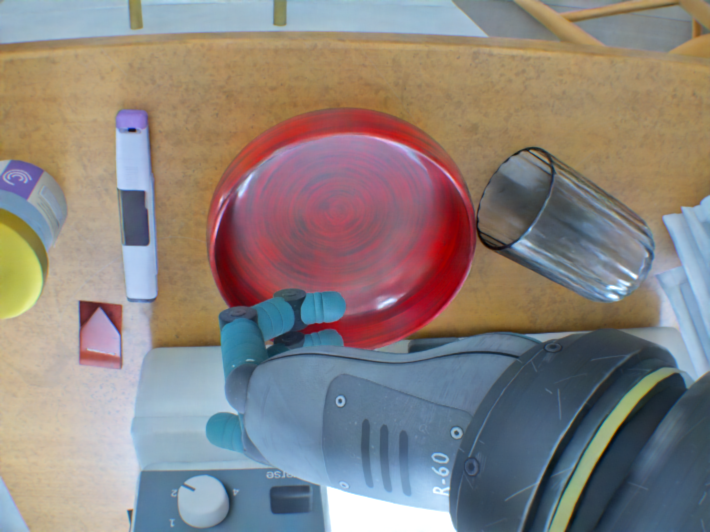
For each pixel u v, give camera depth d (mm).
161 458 396
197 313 440
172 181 380
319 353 174
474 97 371
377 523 464
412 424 151
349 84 358
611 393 119
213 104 356
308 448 169
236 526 353
